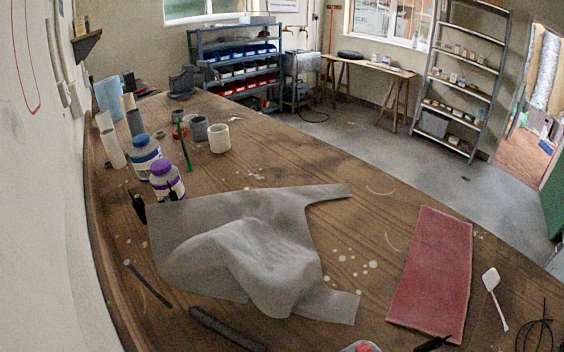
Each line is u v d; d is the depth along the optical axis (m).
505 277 0.296
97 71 1.473
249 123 0.791
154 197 0.489
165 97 1.085
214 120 0.817
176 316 0.283
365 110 3.285
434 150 2.431
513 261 0.320
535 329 0.178
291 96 2.987
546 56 2.681
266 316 0.297
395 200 0.492
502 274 0.304
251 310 0.304
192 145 0.675
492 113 2.008
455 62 2.108
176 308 0.293
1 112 0.073
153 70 1.899
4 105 0.078
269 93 3.135
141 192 0.501
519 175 2.065
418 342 0.245
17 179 0.091
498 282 0.267
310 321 0.291
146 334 0.242
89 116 0.839
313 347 0.259
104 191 0.497
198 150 0.651
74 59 0.787
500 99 1.850
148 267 0.345
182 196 0.481
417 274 0.339
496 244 0.366
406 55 2.558
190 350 0.243
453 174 2.056
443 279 0.323
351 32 3.091
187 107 0.940
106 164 0.587
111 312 0.209
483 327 0.233
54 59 0.313
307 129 2.715
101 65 1.476
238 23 2.285
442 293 0.302
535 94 3.466
